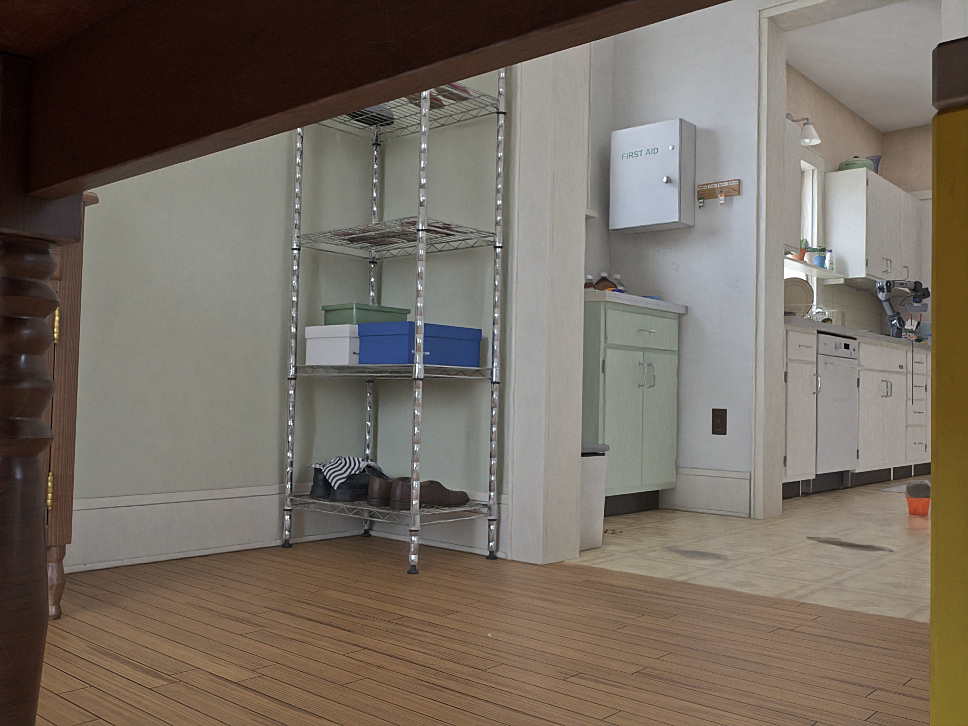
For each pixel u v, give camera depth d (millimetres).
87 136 611
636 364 3712
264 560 2563
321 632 1803
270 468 2825
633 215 4051
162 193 2556
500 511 2702
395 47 409
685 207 3948
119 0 574
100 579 2257
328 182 3011
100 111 600
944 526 202
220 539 2668
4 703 669
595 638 1805
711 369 3928
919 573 2591
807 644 1795
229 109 497
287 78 463
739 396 3836
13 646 671
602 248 4256
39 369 697
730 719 1360
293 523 2868
